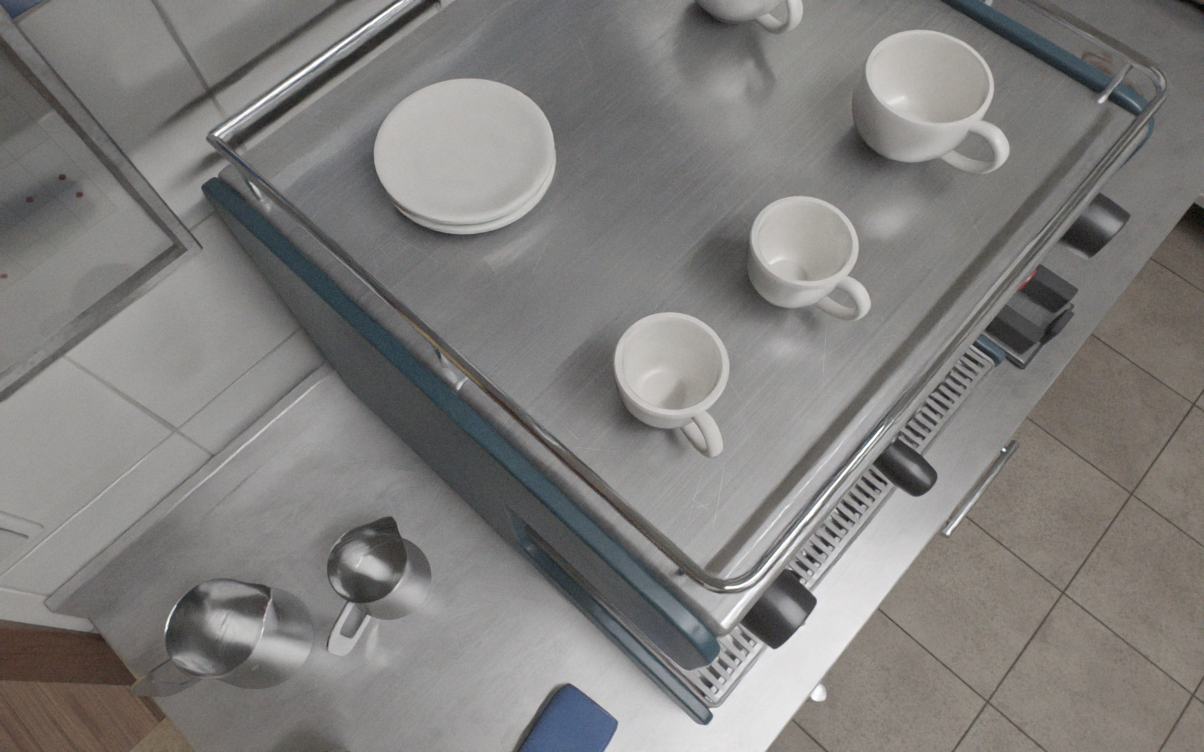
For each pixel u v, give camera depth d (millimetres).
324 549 852
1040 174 520
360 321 477
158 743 1582
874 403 458
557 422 453
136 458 743
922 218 507
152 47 488
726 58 558
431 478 882
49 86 442
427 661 809
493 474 497
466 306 482
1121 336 1930
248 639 814
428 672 805
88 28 452
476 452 479
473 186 492
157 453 761
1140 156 1053
